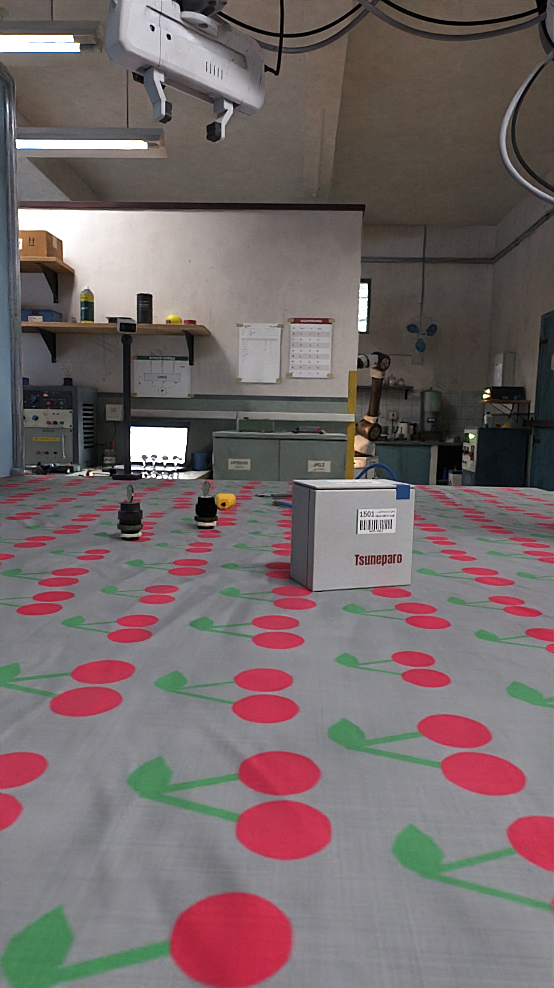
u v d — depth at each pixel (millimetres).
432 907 207
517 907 208
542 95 4565
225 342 3349
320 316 3315
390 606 545
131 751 300
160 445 3266
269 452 2936
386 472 7414
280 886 215
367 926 199
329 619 506
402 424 7675
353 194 6641
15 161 1561
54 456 3144
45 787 269
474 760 299
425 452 7370
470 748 310
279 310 3319
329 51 3545
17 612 506
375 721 335
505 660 426
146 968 182
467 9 3636
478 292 7681
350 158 5733
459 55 4092
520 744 314
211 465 3428
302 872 222
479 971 183
